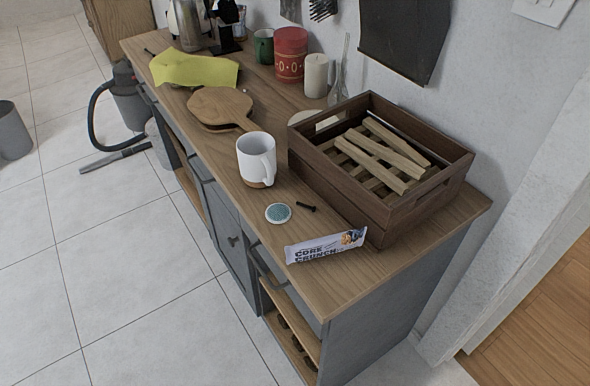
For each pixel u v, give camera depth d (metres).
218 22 1.225
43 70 2.962
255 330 1.394
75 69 2.937
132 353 1.326
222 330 1.394
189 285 1.530
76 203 1.863
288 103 1.056
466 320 1.005
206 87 1.053
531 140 0.651
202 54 1.283
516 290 0.984
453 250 0.922
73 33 3.523
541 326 1.373
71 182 1.974
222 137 0.945
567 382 1.230
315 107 1.041
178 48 1.322
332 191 0.723
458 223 0.739
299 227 0.734
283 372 1.285
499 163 0.735
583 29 0.509
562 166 0.599
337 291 0.635
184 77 1.062
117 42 2.652
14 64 3.066
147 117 2.222
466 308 0.985
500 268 0.822
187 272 1.575
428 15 0.664
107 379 1.253
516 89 0.636
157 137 1.836
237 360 1.315
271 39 1.157
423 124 0.765
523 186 0.687
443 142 0.743
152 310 1.451
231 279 1.549
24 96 2.663
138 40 1.387
